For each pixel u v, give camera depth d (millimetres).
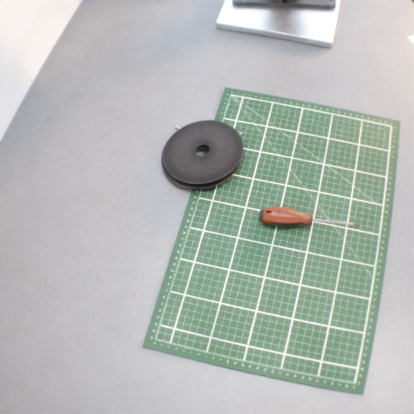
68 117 910
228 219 798
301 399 670
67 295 757
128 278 766
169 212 812
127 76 946
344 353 693
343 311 721
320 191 812
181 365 702
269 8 990
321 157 840
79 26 1021
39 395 687
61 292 760
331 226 783
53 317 742
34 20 903
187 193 826
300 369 687
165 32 995
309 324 716
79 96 931
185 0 1037
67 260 783
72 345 721
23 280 771
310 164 835
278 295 738
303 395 673
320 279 746
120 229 803
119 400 682
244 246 776
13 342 725
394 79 914
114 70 955
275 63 942
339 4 1013
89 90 936
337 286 739
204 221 799
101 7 1044
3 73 854
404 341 696
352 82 914
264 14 983
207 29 992
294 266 757
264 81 923
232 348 707
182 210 813
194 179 811
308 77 923
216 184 814
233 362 697
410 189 808
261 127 873
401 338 699
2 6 794
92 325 734
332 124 869
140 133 884
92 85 942
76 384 694
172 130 884
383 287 736
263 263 762
